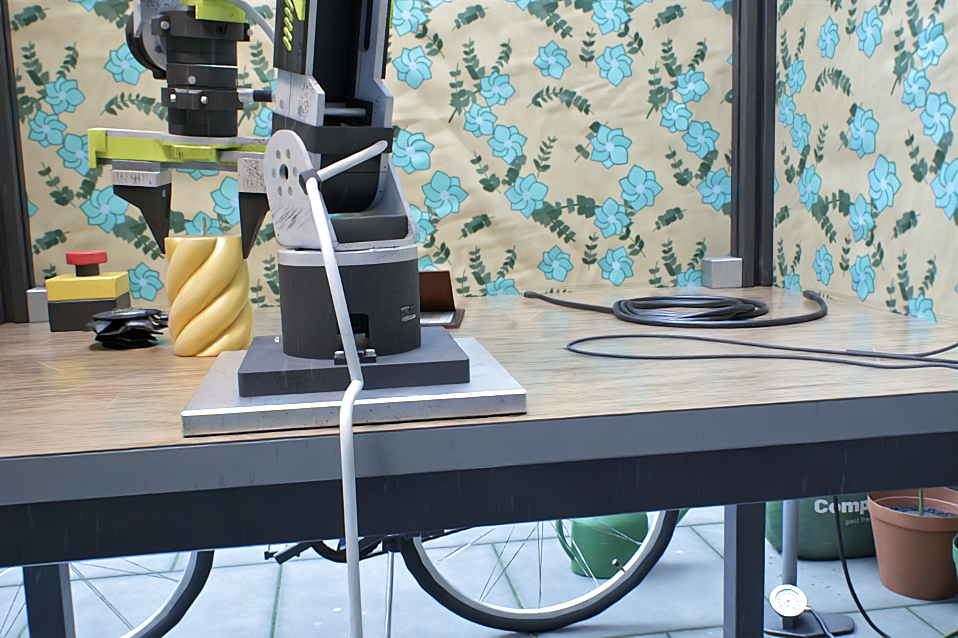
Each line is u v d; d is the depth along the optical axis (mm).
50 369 748
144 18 764
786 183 1111
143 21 765
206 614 2293
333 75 636
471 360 653
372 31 616
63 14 1026
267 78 1069
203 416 527
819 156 1033
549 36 1113
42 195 1048
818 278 1049
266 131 1076
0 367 764
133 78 1046
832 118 1003
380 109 619
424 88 1098
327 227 533
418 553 2046
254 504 536
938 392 586
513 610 2137
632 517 2429
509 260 1142
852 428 579
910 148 872
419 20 1086
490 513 560
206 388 587
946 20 813
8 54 1010
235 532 537
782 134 1114
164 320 860
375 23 612
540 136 1127
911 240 878
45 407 615
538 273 1150
